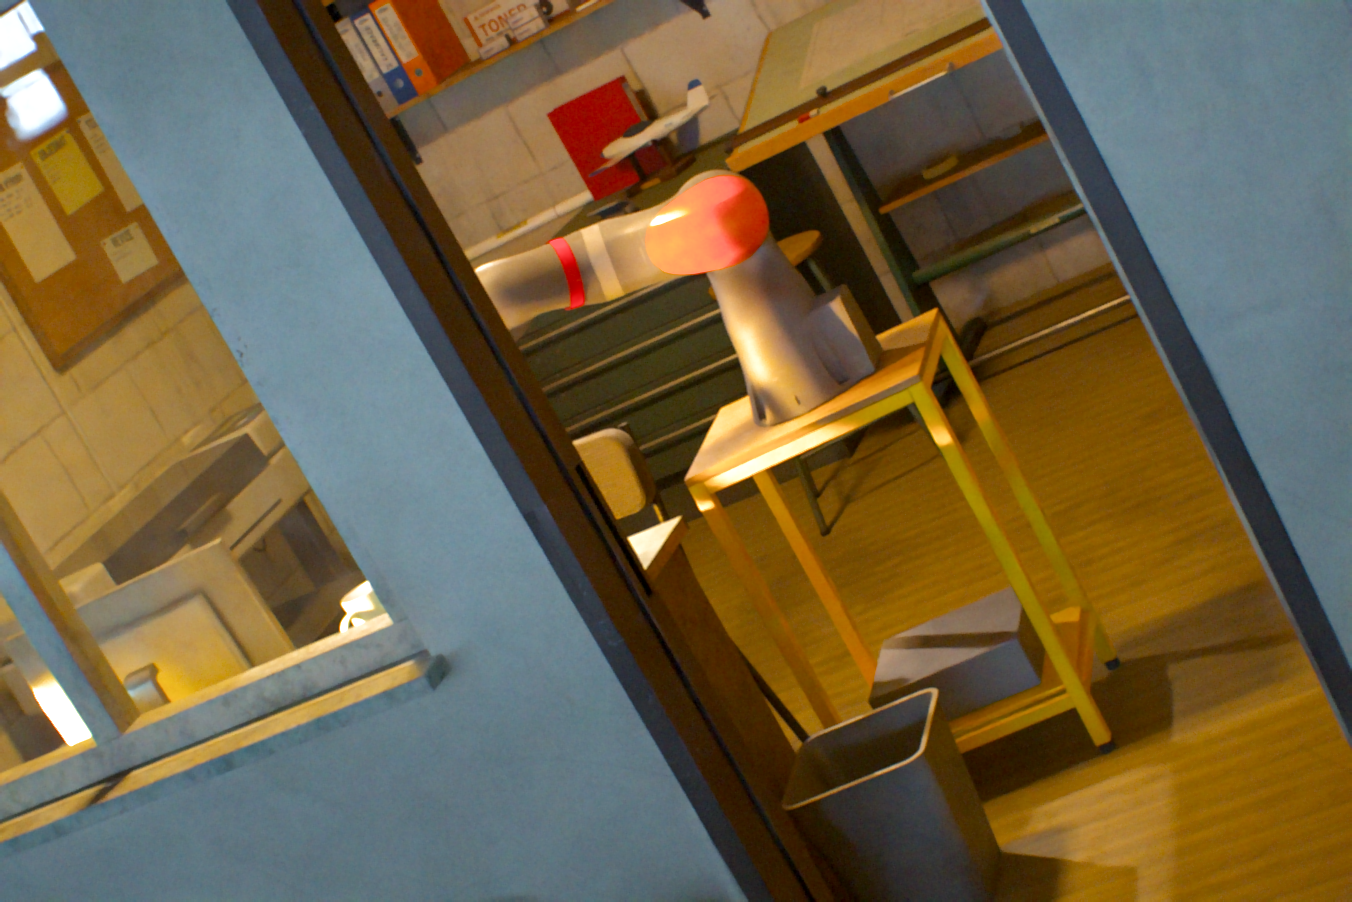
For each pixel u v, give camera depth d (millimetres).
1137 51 2945
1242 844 3898
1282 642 4494
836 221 7617
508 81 7850
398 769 3681
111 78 3360
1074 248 7533
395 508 3501
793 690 5585
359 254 3357
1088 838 4197
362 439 3472
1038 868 4193
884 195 7643
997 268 7631
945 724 4249
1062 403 6485
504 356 3460
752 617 6200
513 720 3586
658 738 3520
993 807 4503
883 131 7562
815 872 3715
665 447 7171
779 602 6199
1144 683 4650
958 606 5532
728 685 4345
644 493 4843
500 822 3666
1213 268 3024
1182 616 4840
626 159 7648
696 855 3588
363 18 7585
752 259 4469
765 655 5895
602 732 3550
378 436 3462
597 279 4395
